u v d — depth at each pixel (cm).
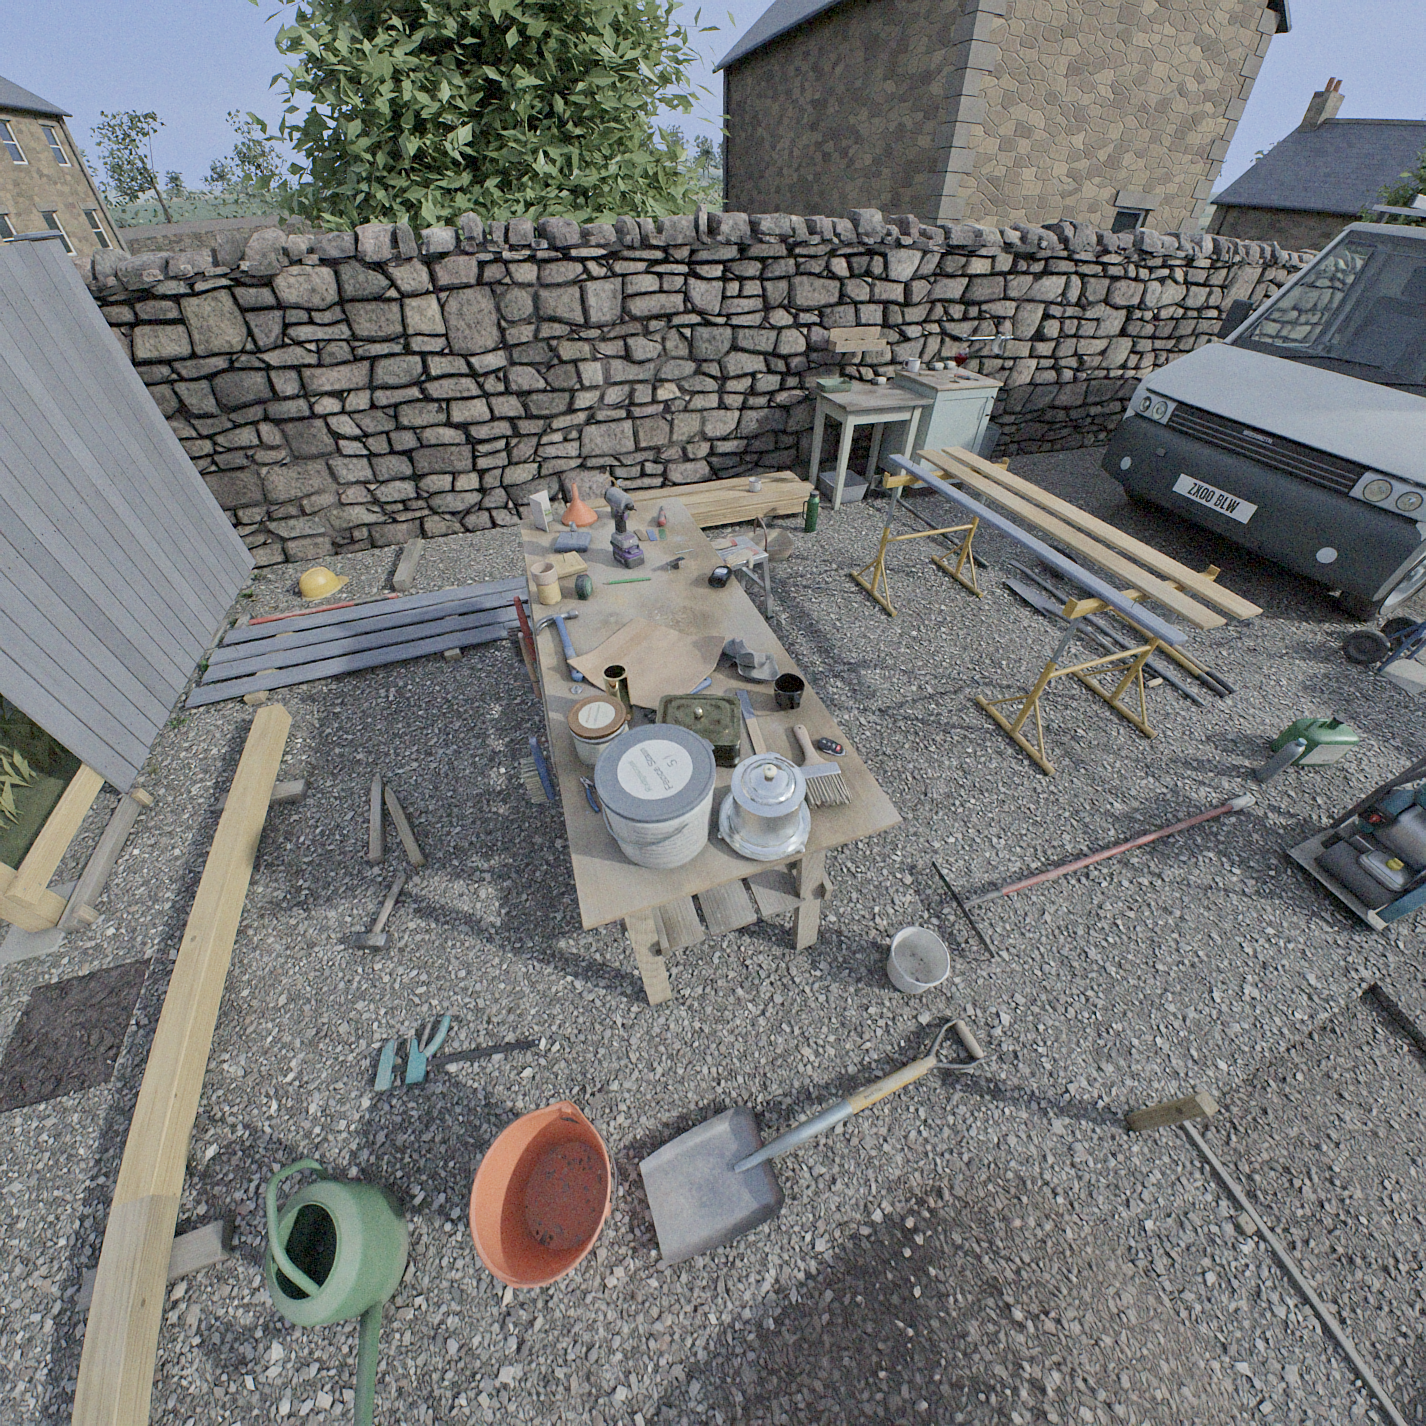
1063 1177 127.9
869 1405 91.5
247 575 327.8
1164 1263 115.4
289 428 303.9
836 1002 159.0
